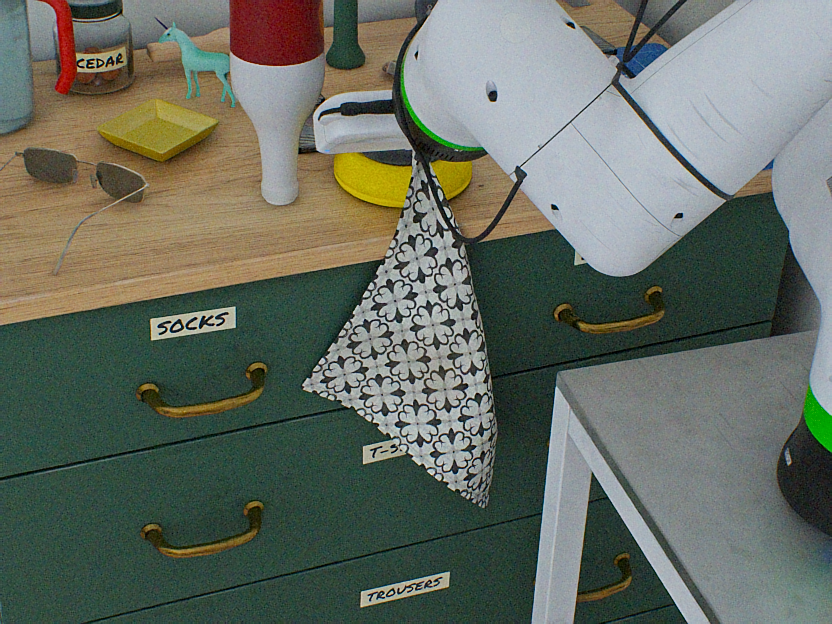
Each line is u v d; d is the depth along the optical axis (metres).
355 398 1.397
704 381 1.314
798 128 0.975
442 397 1.389
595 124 0.977
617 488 1.226
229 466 1.394
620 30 1.718
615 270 1.018
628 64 1.630
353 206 1.351
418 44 1.036
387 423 1.407
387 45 1.660
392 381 1.389
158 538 1.384
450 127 1.056
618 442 1.237
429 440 1.404
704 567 1.114
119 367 1.291
